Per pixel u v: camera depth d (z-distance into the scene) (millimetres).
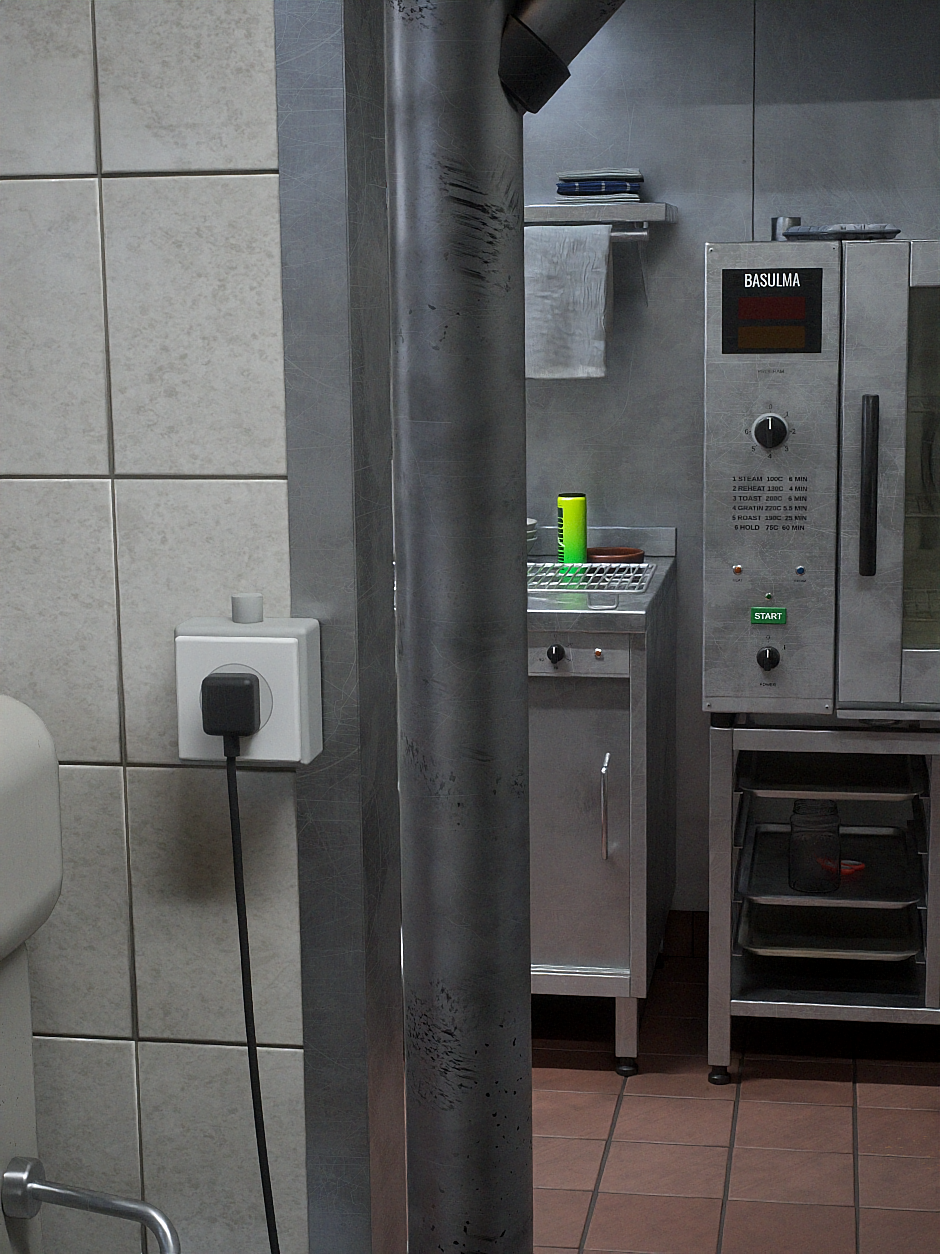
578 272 3997
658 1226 3298
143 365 1450
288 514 1451
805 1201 3378
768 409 3577
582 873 3857
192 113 1415
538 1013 4254
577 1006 4284
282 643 1408
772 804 4483
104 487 1470
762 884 3967
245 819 1493
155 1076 1539
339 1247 1535
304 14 1390
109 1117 1550
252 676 1402
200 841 1502
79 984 1536
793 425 3575
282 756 1421
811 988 3890
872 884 3957
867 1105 3759
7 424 1474
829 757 4103
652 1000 4313
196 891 1509
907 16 4171
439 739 634
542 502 4457
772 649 3630
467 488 621
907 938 3945
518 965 654
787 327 3548
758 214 4283
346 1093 1514
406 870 652
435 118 603
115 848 1514
